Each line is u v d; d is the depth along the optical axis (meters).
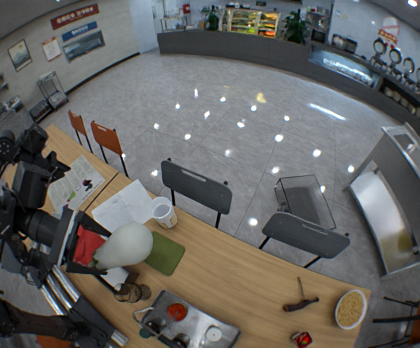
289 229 0.601
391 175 0.837
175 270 0.523
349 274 0.961
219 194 0.700
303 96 2.686
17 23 1.128
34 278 0.404
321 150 1.840
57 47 2.668
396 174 0.785
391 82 2.211
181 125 2.213
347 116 2.331
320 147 1.872
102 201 0.701
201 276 0.509
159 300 0.452
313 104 2.518
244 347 0.343
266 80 3.080
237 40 3.524
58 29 2.385
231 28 3.681
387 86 2.356
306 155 1.798
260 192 1.542
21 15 0.968
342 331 0.300
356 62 2.437
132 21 4.209
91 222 0.253
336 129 2.096
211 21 3.551
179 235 0.604
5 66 1.599
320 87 3.005
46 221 0.196
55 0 1.412
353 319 0.287
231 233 1.322
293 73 3.428
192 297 0.464
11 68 1.785
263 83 2.981
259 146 1.910
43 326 0.162
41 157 0.359
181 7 5.534
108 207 0.681
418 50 1.424
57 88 3.282
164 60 4.274
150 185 1.647
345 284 0.417
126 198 0.709
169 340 0.251
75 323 0.299
